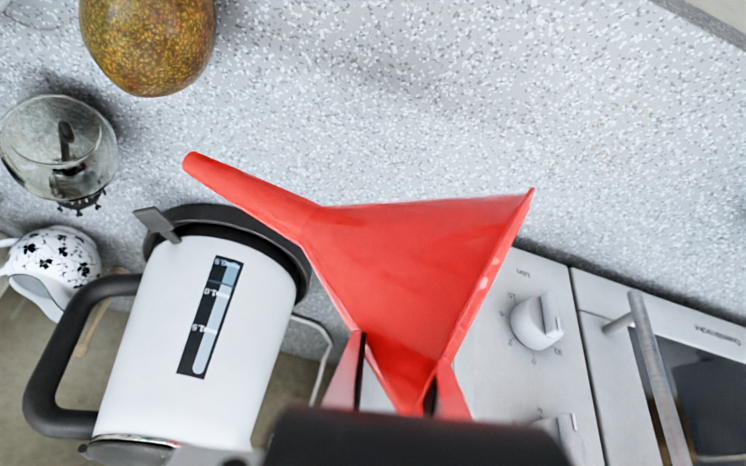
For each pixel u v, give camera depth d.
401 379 0.174
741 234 0.424
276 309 0.464
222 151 0.407
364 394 0.560
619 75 0.316
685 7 0.302
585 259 0.474
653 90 0.322
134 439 0.356
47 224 0.520
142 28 0.248
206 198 0.458
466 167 0.394
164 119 0.386
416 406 0.165
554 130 0.356
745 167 0.365
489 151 0.378
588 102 0.335
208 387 0.388
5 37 0.340
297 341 0.691
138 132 0.400
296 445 0.072
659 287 0.499
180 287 0.422
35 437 0.559
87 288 0.470
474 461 0.072
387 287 0.180
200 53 0.274
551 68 0.317
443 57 0.319
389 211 0.203
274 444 0.072
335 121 0.370
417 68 0.327
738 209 0.400
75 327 0.448
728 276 0.473
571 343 0.403
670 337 0.457
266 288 0.455
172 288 0.423
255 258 0.457
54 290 0.480
